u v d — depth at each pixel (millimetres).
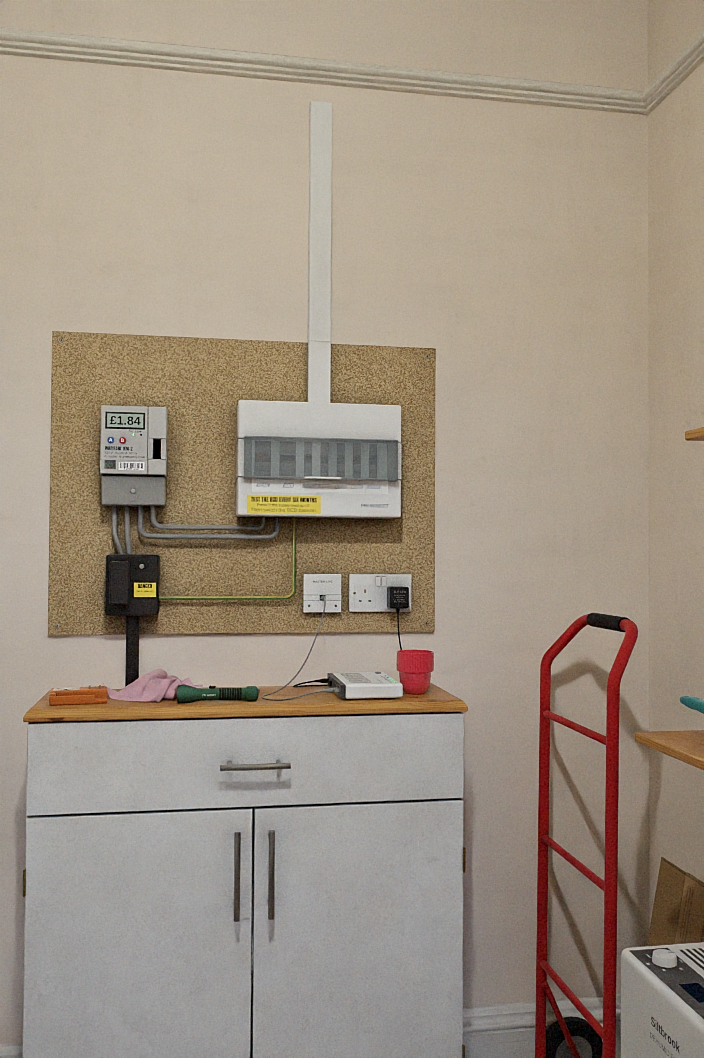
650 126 2221
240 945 1772
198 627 2009
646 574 2205
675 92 2106
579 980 2152
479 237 2154
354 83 2099
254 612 2031
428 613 2099
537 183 2182
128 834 1742
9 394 1965
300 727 1802
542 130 2187
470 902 2112
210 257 2045
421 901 1835
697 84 2013
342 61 2079
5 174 1974
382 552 2084
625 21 2230
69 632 1963
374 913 1818
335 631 2061
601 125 2213
